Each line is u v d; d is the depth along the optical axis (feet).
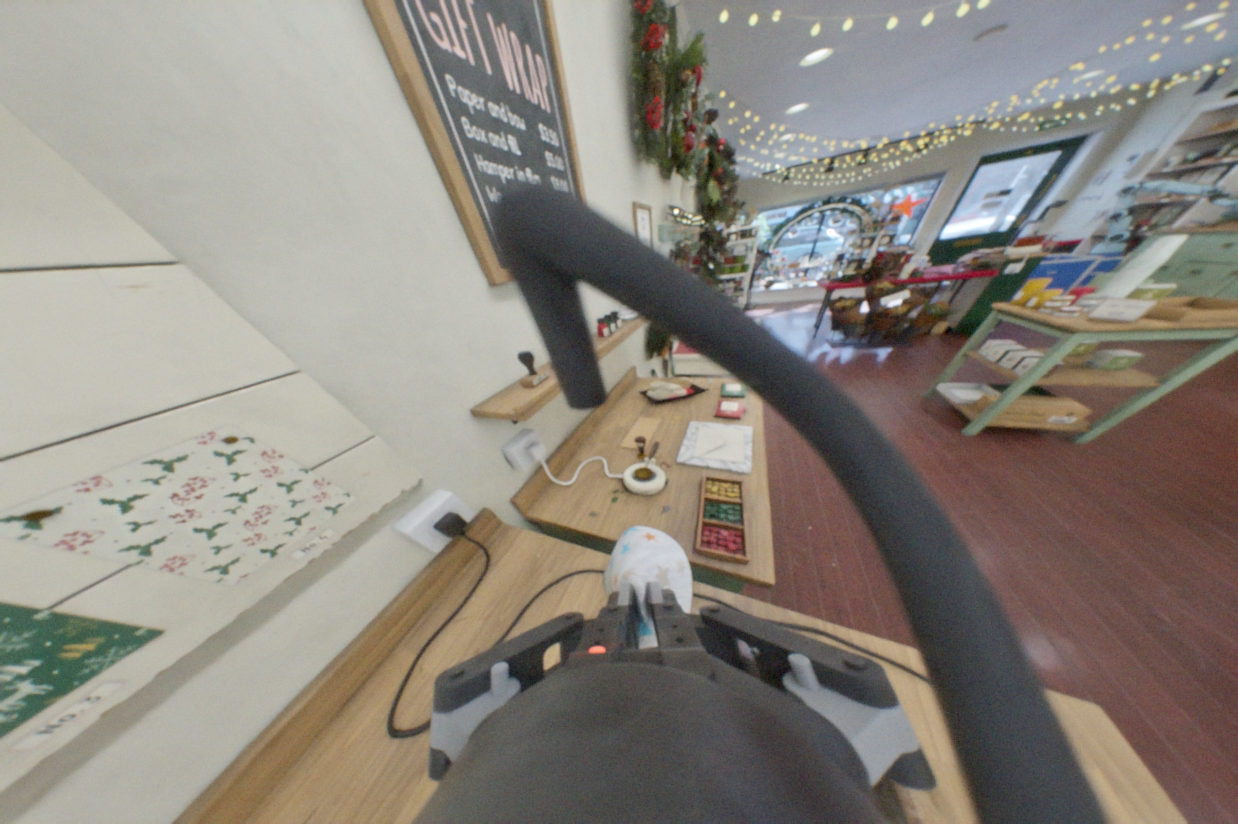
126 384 0.613
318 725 1.048
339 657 1.111
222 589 0.783
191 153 0.678
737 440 2.410
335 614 1.104
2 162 0.483
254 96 0.748
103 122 0.584
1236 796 1.939
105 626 0.632
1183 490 3.823
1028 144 11.711
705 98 4.275
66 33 0.541
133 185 0.621
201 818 0.813
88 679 0.623
